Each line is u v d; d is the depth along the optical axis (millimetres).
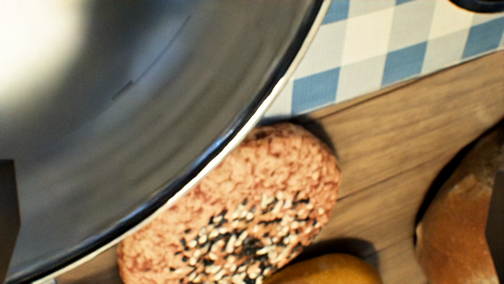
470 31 254
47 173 161
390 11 232
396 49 245
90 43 159
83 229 155
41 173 161
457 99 281
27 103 161
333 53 234
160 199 153
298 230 264
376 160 285
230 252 254
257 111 147
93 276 262
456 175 302
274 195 244
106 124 161
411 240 335
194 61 155
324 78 240
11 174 109
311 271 295
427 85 268
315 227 272
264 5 144
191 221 237
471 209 292
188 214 235
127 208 154
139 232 238
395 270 348
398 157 289
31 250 154
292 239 266
